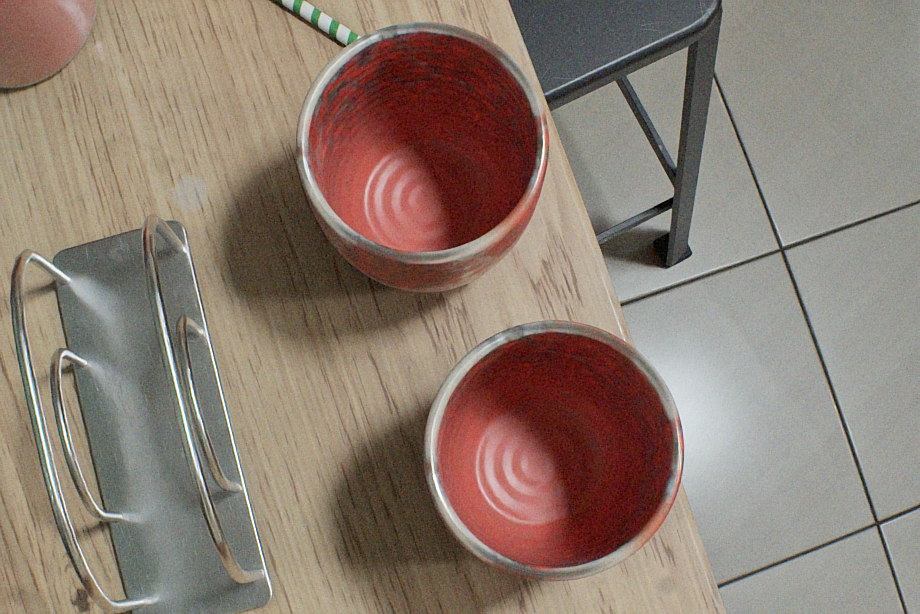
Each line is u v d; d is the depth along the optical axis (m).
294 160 0.557
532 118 0.465
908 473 1.458
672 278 1.489
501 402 0.531
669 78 1.523
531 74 0.564
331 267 0.550
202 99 0.561
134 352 0.540
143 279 0.545
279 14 0.567
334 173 0.526
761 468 1.458
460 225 0.544
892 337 1.481
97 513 0.494
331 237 0.474
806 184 1.506
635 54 0.849
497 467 0.530
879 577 1.441
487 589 0.532
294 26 0.566
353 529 0.535
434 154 0.548
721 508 1.451
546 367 0.515
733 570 1.441
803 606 1.435
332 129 0.505
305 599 0.530
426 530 0.535
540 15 0.851
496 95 0.499
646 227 1.497
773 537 1.447
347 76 0.477
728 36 1.532
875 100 1.523
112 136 0.558
